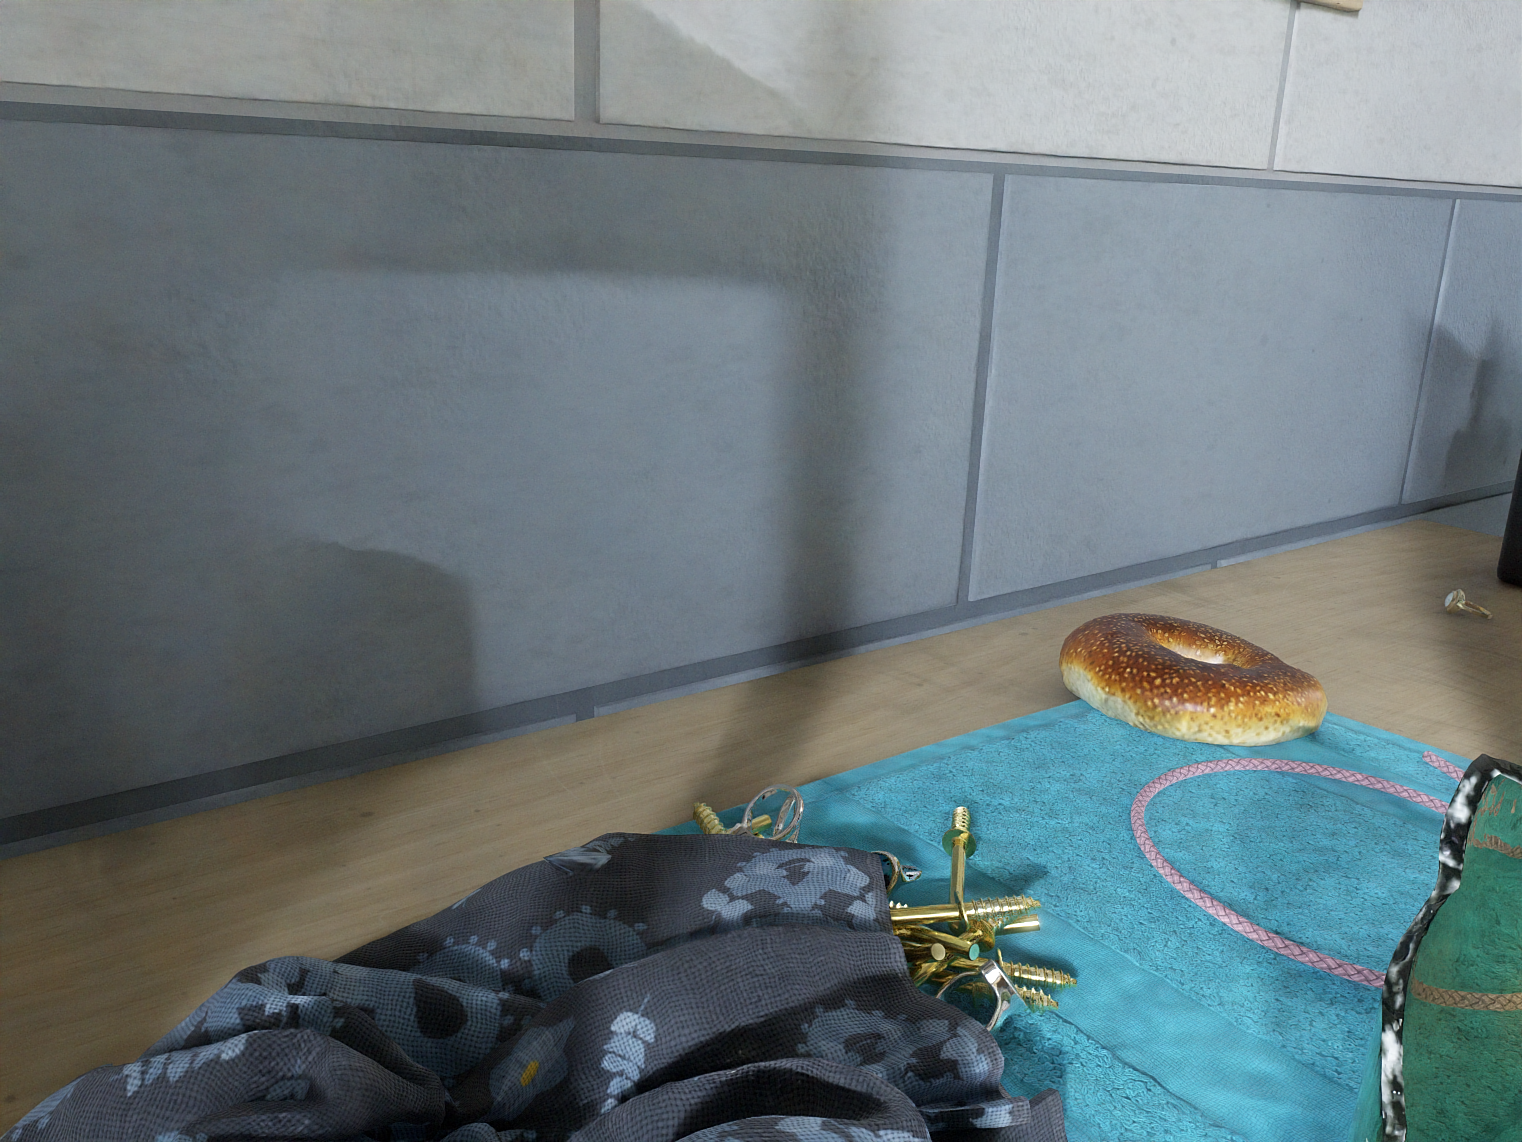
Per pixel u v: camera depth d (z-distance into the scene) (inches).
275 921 14.69
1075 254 25.86
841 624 24.44
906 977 12.47
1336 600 28.35
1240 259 29.25
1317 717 20.23
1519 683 23.74
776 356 21.93
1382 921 15.31
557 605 20.50
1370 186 32.00
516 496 19.58
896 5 21.63
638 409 20.51
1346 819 17.84
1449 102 33.02
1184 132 26.96
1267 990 13.87
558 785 18.26
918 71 22.26
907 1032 11.63
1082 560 28.45
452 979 12.51
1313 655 24.80
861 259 22.53
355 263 17.25
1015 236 24.71
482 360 18.70
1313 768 19.09
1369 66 30.46
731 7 19.74
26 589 15.81
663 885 13.84
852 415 23.30
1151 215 26.99
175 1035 11.44
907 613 25.48
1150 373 28.28
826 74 21.11
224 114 15.97
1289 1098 12.20
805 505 23.15
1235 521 31.78
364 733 19.02
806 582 23.62
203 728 17.55
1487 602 28.64
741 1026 11.41
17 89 14.61
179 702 17.27
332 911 14.94
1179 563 31.00
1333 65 29.58
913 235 23.13
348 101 16.70
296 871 15.76
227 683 17.60
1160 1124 11.79
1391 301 33.70
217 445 16.75
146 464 16.29
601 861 13.93
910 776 18.63
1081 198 25.56
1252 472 31.70
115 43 14.96
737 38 19.94
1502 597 29.06
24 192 14.78
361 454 17.95
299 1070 10.14
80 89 14.98
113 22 14.90
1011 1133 10.96
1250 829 17.44
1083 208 25.67
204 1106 9.67
